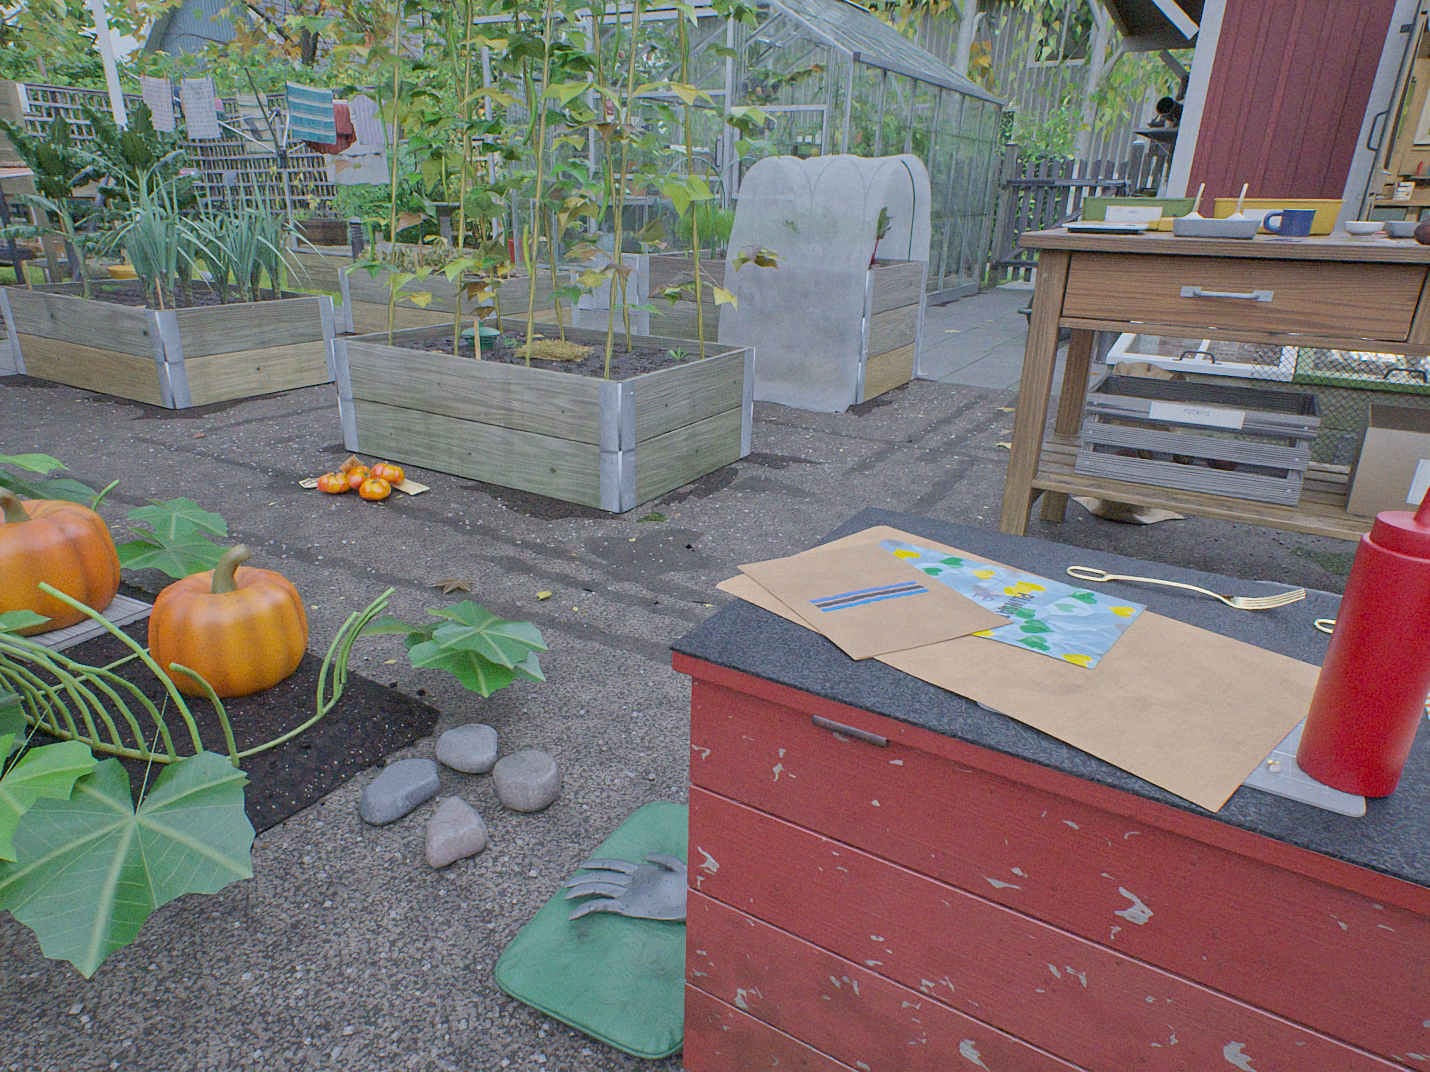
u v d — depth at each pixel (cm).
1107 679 73.3
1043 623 82.2
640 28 282.4
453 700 173.4
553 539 252.0
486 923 121.5
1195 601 88.8
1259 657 77.8
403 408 306.7
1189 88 574.8
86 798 111.0
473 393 287.7
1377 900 56.2
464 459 298.8
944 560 96.4
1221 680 73.6
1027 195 921.8
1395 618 56.1
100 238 399.5
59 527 175.9
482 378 283.9
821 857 77.5
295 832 137.6
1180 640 80.4
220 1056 102.8
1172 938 63.6
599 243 272.7
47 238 619.6
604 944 114.3
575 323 578.5
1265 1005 61.7
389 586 221.5
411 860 132.4
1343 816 58.6
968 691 71.0
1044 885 67.5
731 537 256.3
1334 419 325.8
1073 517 279.3
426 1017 107.8
